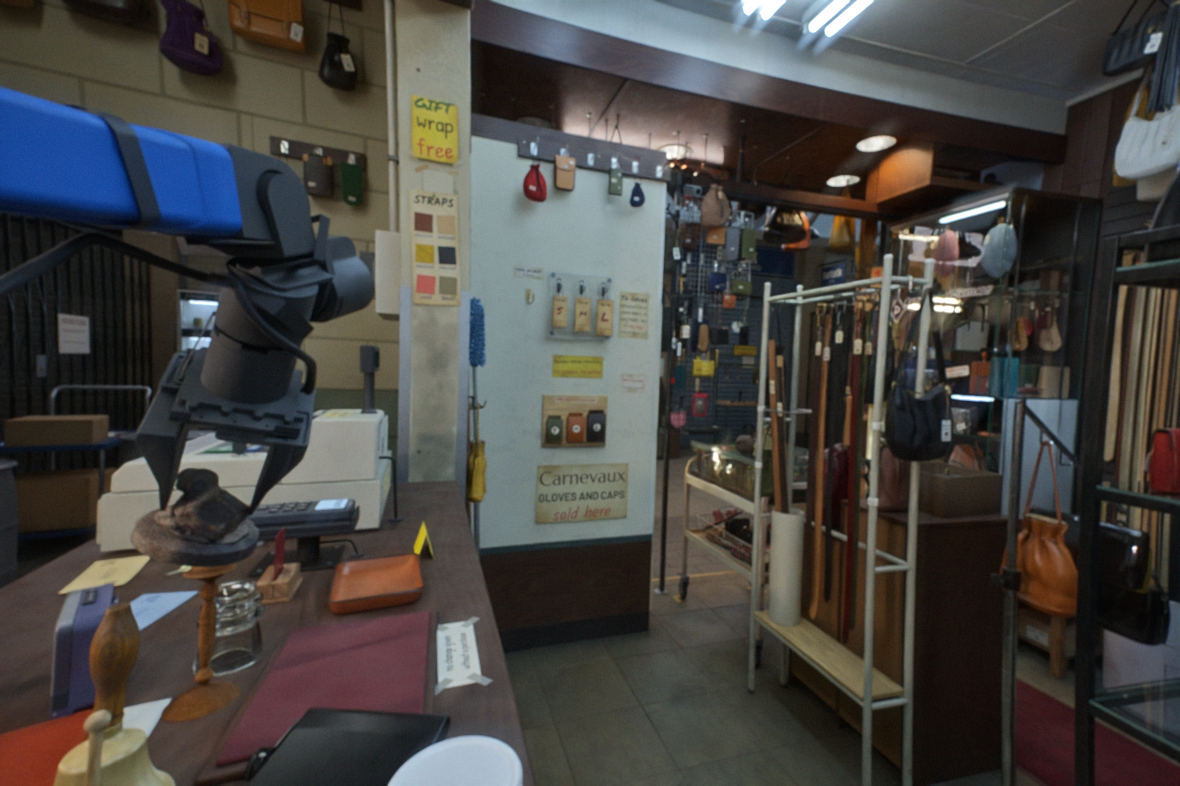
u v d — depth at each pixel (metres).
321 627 0.738
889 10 2.619
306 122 2.486
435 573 0.951
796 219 3.704
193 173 0.361
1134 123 2.544
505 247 2.381
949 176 4.040
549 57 2.404
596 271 2.525
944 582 1.837
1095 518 1.159
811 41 2.839
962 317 3.989
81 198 0.311
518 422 2.443
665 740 1.965
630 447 2.633
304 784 0.470
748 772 1.841
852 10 2.491
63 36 2.234
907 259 3.942
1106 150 3.287
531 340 2.441
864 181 4.143
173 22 2.207
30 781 0.495
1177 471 1.098
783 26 2.725
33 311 6.011
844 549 2.045
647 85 2.838
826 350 1.980
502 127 2.352
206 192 0.367
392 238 1.813
